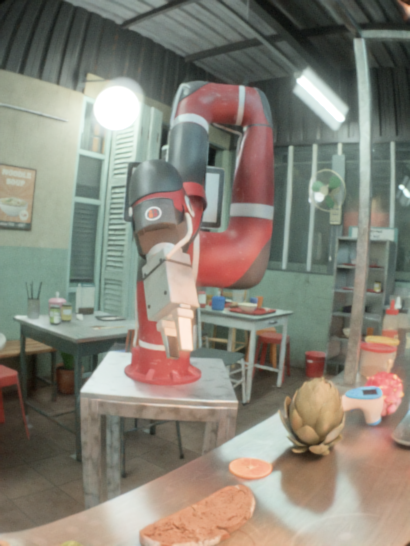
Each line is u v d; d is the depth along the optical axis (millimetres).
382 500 474
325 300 4462
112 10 3329
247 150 976
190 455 2389
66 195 3385
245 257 966
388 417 808
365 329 4164
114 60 3646
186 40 4042
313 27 3434
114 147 3710
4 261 2972
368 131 1016
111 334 2261
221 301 3582
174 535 391
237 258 964
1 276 2961
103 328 2385
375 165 6394
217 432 928
